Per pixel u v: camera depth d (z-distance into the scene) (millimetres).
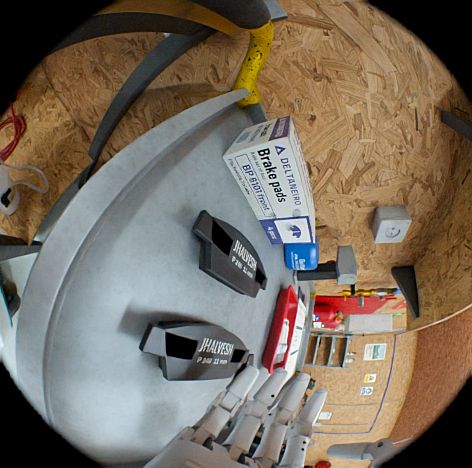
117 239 65
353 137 187
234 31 85
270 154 127
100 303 53
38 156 152
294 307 331
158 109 227
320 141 218
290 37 88
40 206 192
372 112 138
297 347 471
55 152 204
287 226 201
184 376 71
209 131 126
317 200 324
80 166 293
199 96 200
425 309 233
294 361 450
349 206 304
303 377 83
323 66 114
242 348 130
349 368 2194
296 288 417
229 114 156
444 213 173
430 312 202
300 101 174
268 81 160
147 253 80
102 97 186
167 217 92
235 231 129
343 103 150
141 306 73
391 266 416
